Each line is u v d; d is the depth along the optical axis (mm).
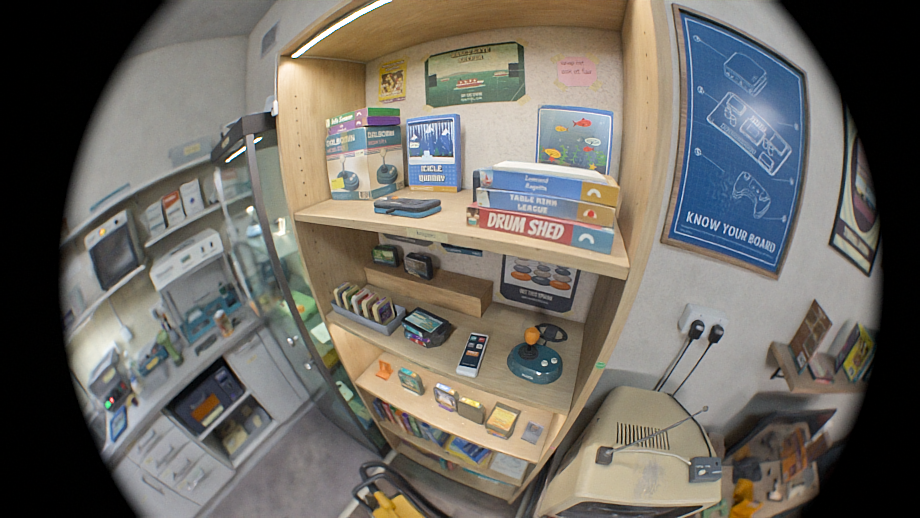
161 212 603
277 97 355
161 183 555
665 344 577
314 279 606
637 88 233
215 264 1005
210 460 562
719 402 541
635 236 253
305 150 480
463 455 825
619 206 396
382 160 527
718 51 191
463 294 645
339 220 433
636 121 260
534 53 381
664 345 580
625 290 267
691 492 218
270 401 1030
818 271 209
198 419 611
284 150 428
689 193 397
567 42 340
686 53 243
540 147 434
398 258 766
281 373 1114
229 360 812
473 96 482
